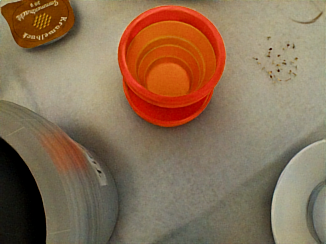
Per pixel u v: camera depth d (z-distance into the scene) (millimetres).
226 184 262
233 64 286
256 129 272
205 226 254
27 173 126
